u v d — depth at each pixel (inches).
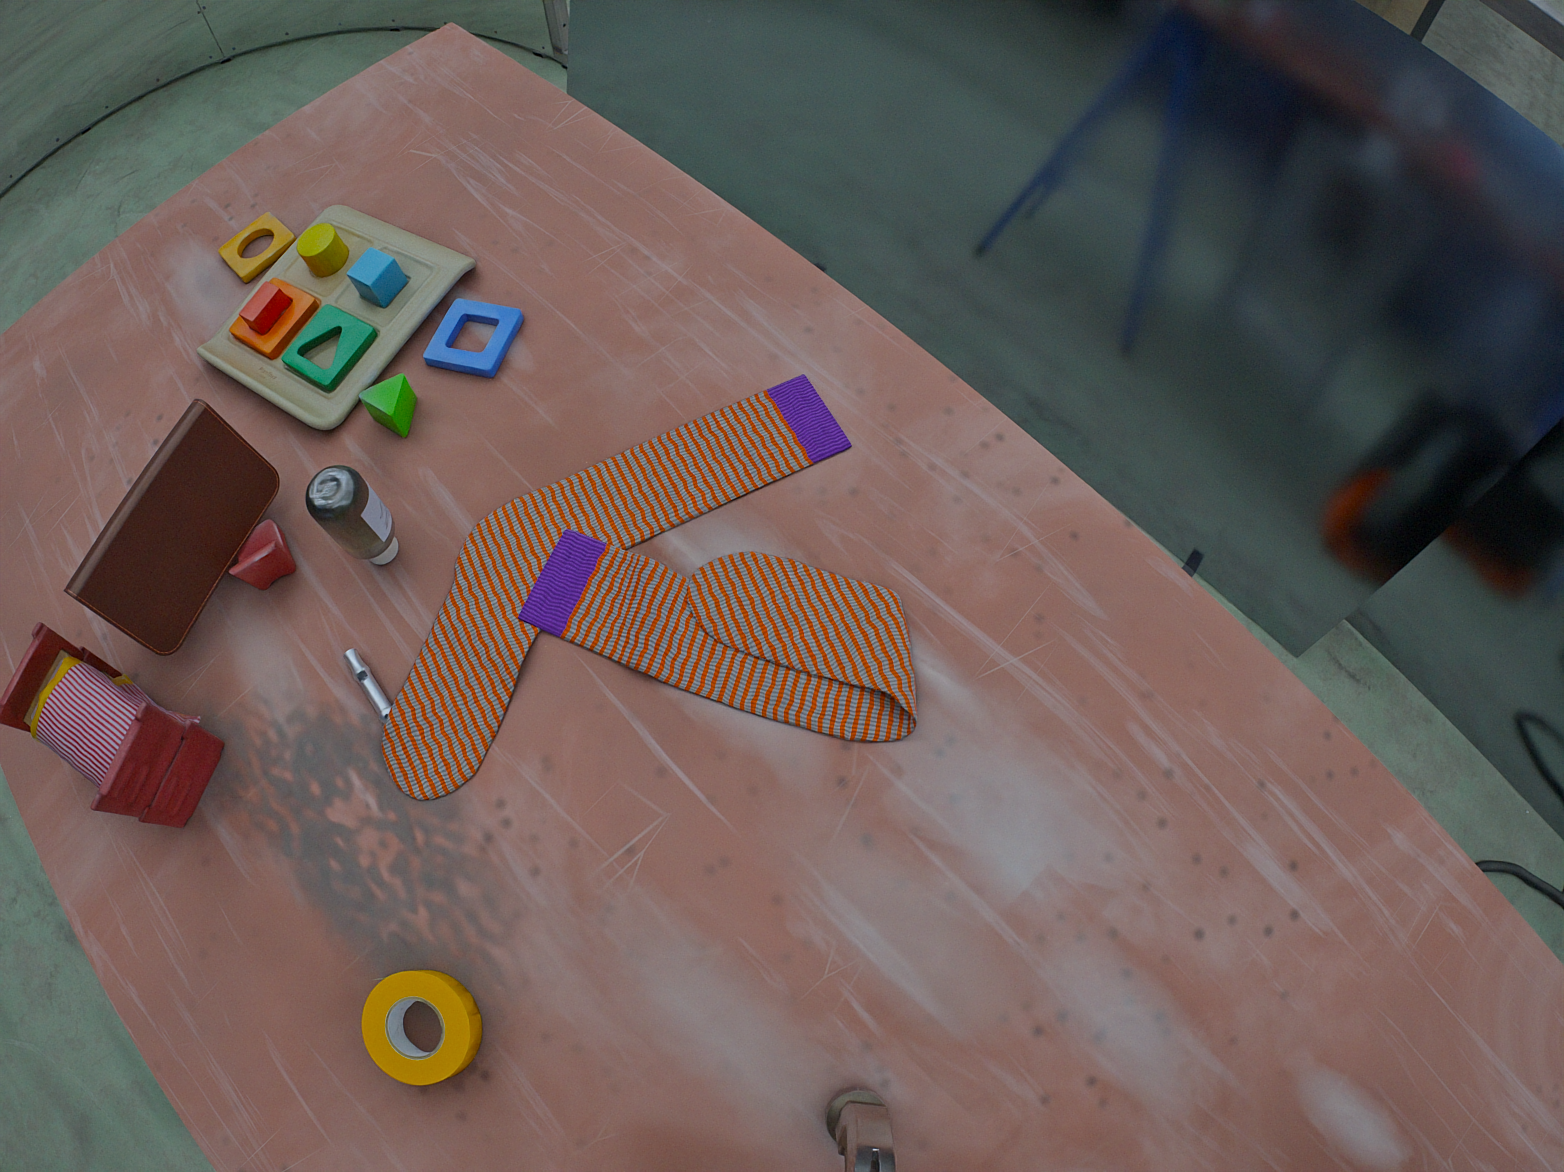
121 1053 44.65
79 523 22.66
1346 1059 16.91
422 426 23.74
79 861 18.69
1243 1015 17.54
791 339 24.81
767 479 22.86
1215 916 18.51
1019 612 21.55
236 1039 17.21
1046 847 19.29
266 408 24.11
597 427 23.65
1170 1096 16.89
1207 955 18.16
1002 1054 17.46
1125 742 20.23
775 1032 17.74
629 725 20.46
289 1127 16.46
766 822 19.58
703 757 20.17
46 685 17.80
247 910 18.48
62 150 81.19
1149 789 19.77
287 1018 17.51
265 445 23.59
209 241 27.18
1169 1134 16.53
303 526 22.53
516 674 20.69
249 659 21.01
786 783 19.93
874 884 19.02
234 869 18.86
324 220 26.22
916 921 18.68
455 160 28.23
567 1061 17.42
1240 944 18.22
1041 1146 16.59
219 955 18.00
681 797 19.80
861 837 19.44
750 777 19.99
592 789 19.86
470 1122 16.79
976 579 21.90
